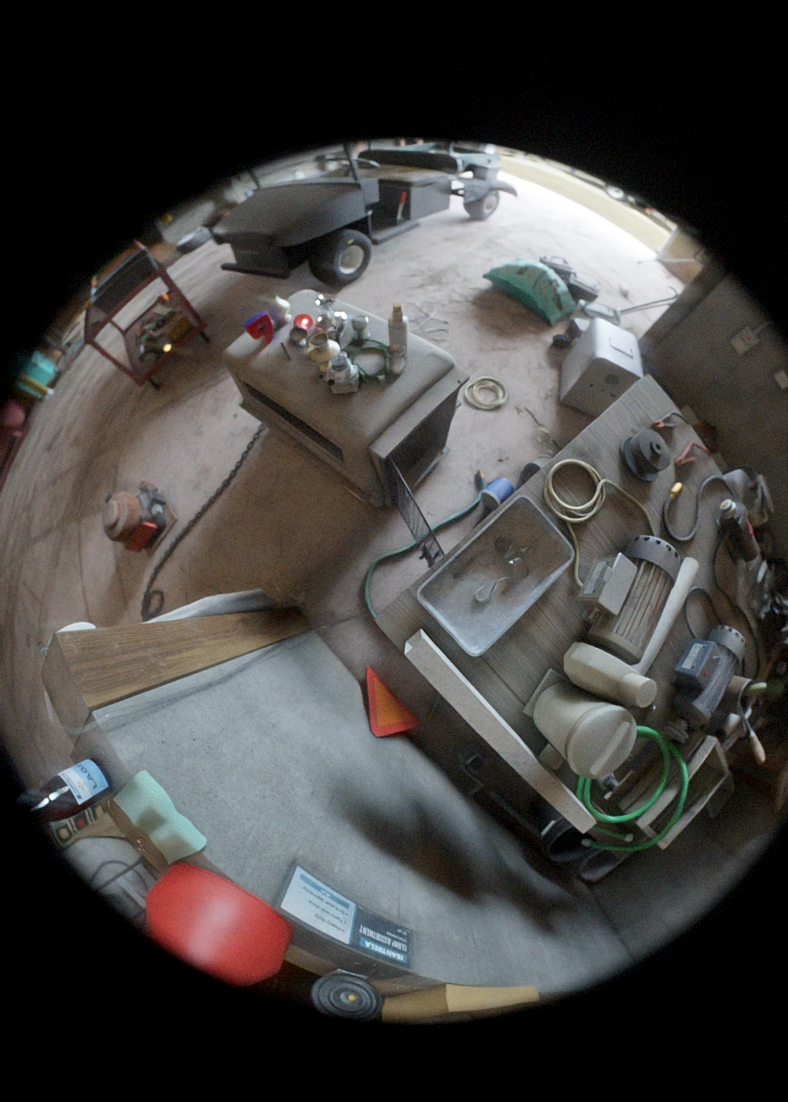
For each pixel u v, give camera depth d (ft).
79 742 0.791
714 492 2.089
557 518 2.053
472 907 1.751
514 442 4.702
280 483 4.639
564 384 4.544
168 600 4.551
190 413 4.676
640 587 1.629
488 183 3.252
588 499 2.061
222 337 4.750
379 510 4.638
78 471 4.615
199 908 0.537
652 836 1.483
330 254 3.639
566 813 1.568
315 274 4.153
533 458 4.696
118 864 3.088
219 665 2.030
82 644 0.949
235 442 4.658
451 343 4.766
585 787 1.911
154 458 4.638
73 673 0.806
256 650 2.704
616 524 2.058
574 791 1.983
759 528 4.417
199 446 4.652
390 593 4.599
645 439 1.832
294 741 2.164
